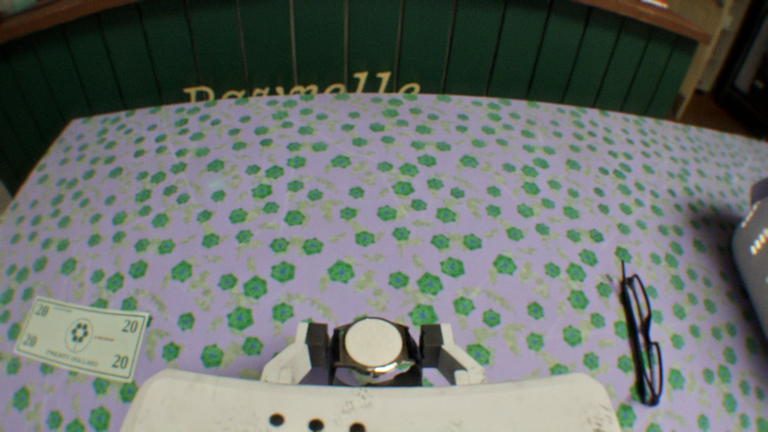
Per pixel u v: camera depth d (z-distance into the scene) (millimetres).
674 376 254
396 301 310
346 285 318
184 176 401
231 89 732
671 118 2263
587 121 542
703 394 237
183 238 339
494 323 298
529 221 380
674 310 304
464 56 738
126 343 253
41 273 288
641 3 672
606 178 442
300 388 136
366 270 329
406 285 321
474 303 311
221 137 454
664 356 269
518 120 518
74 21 528
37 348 231
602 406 121
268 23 639
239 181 398
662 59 742
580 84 801
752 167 529
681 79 786
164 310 284
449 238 359
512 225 375
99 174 398
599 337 287
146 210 361
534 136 493
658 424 225
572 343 284
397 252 345
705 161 512
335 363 167
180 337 269
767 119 2124
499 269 336
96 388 224
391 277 326
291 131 466
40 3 601
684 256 355
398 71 755
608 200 413
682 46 709
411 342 180
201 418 117
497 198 401
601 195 418
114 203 365
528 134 495
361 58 723
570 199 408
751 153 573
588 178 439
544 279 330
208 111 498
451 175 422
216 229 350
